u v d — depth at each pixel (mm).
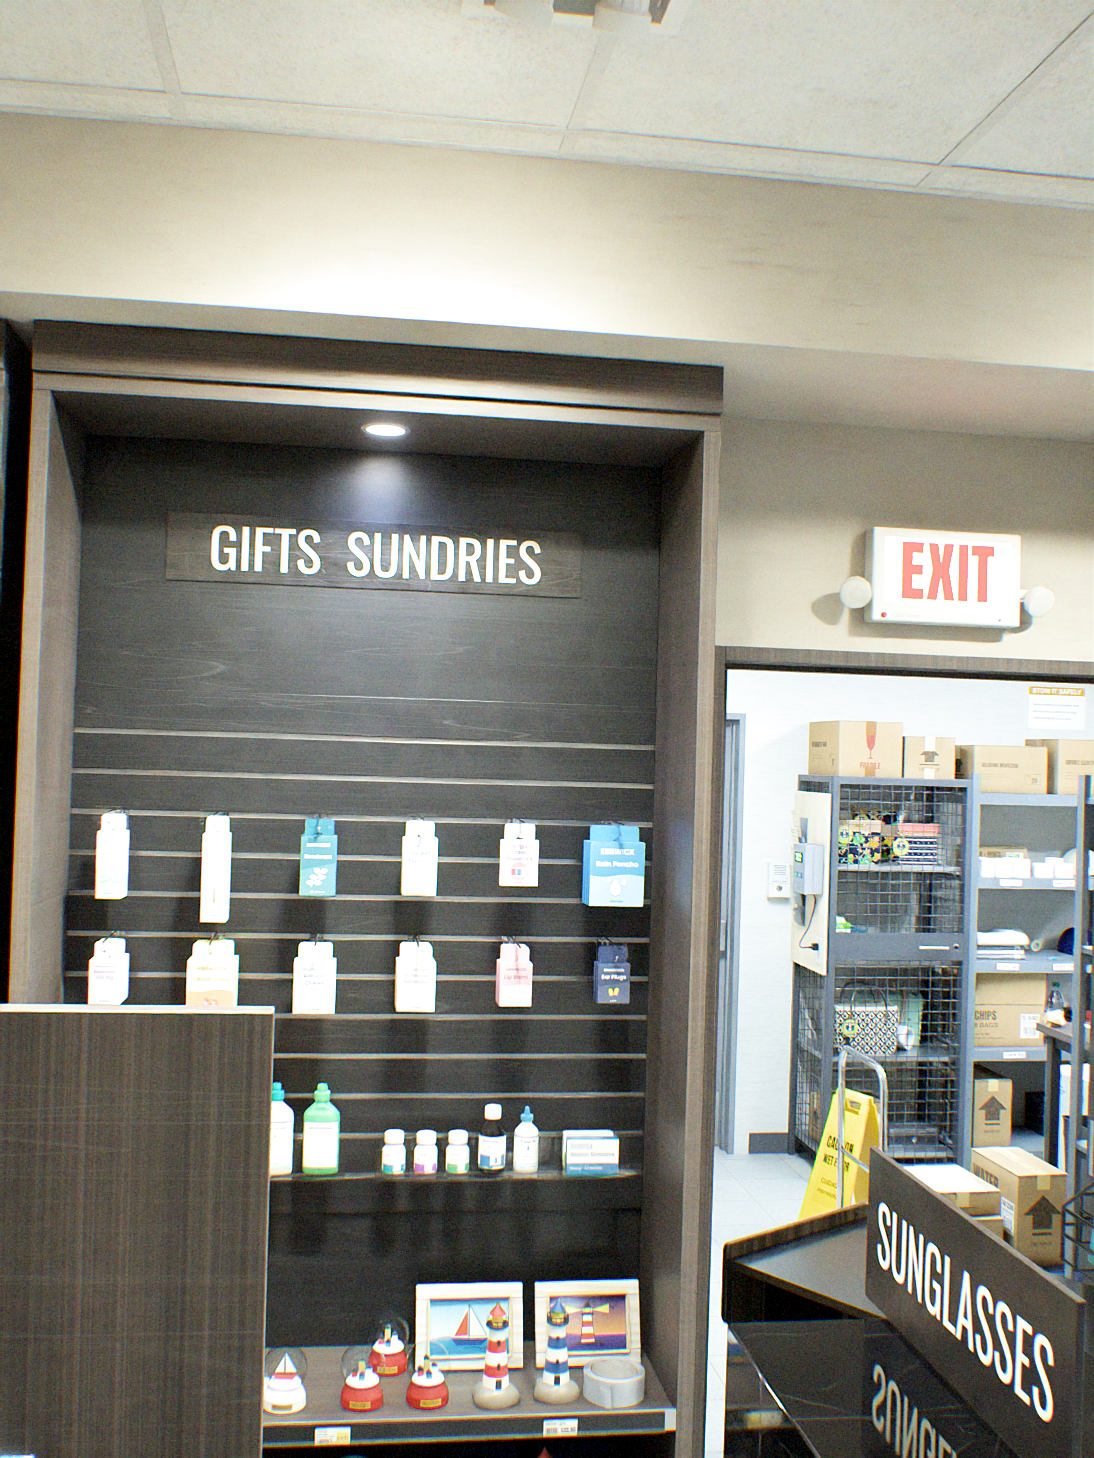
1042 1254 4778
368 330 2364
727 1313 2977
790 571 2899
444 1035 2754
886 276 2414
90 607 2680
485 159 2317
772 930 6747
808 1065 6760
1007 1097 6469
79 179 2222
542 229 2329
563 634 2811
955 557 2897
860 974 6806
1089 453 3000
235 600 2720
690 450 2617
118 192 2231
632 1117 2804
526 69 2039
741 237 2378
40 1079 762
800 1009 6760
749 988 6725
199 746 2697
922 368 2488
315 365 2410
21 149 2210
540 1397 2507
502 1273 2769
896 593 2877
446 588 2776
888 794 6844
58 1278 761
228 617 2717
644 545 2839
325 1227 2721
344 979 2728
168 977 2680
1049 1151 5267
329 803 2730
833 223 2403
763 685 6764
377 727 2747
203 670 2708
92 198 2225
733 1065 6702
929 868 6397
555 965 2788
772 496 2896
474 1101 2760
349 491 2756
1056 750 6572
